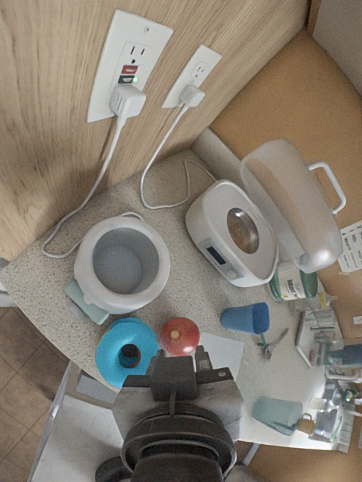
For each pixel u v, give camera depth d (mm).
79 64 73
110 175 292
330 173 206
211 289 385
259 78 282
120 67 98
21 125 80
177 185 436
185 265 371
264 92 303
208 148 491
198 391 99
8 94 52
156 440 57
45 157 133
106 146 207
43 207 195
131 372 191
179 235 388
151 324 294
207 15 79
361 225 339
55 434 211
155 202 384
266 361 405
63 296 235
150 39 84
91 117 134
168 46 105
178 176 450
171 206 396
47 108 88
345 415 707
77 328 230
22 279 205
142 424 64
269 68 249
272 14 95
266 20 104
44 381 665
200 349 191
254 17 95
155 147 336
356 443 476
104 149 210
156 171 416
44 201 187
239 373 348
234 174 502
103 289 163
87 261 163
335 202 368
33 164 125
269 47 178
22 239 197
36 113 84
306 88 236
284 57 210
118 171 305
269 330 447
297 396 437
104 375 172
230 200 408
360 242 363
